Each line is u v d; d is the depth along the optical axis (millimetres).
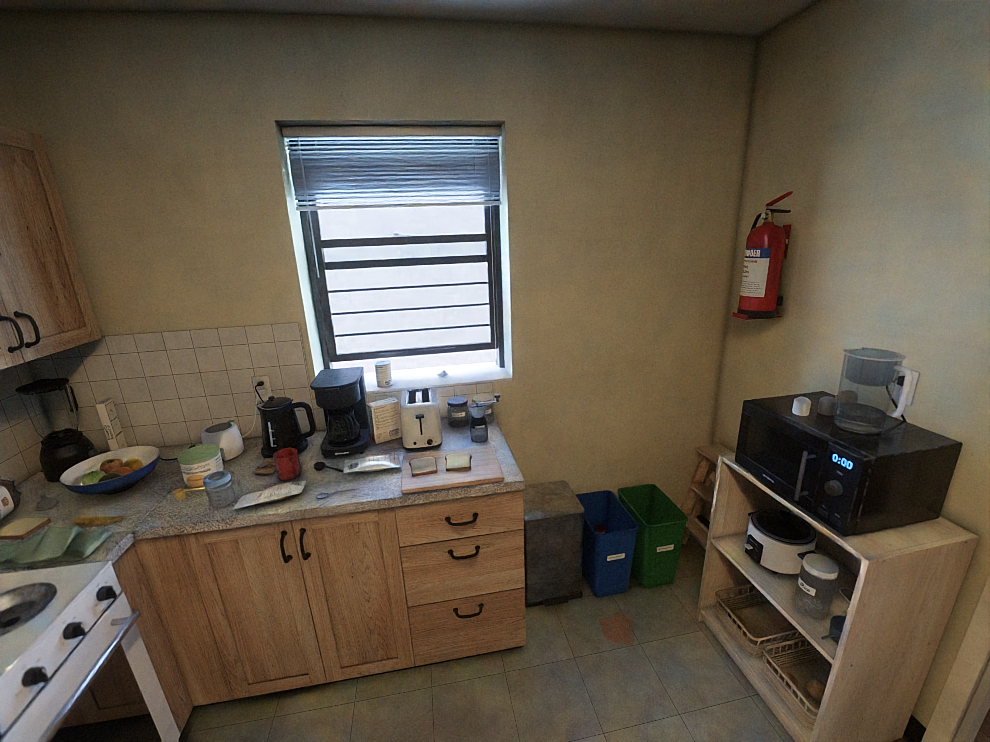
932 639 1303
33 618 976
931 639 1302
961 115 1168
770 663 1624
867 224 1457
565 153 1822
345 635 1592
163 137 1548
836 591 1512
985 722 1474
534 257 1925
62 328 1475
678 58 1794
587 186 1878
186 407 1830
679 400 2283
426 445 1739
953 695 1290
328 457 1715
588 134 1817
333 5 1473
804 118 1653
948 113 1197
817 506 1286
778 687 1544
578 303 2025
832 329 1623
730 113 1900
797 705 1458
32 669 890
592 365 2130
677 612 2005
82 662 1028
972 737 1324
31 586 1073
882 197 1400
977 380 1191
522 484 1504
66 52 1426
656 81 1805
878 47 1361
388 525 1482
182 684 1502
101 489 1411
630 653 1816
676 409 2296
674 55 1788
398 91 1645
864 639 1232
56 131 1483
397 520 1483
